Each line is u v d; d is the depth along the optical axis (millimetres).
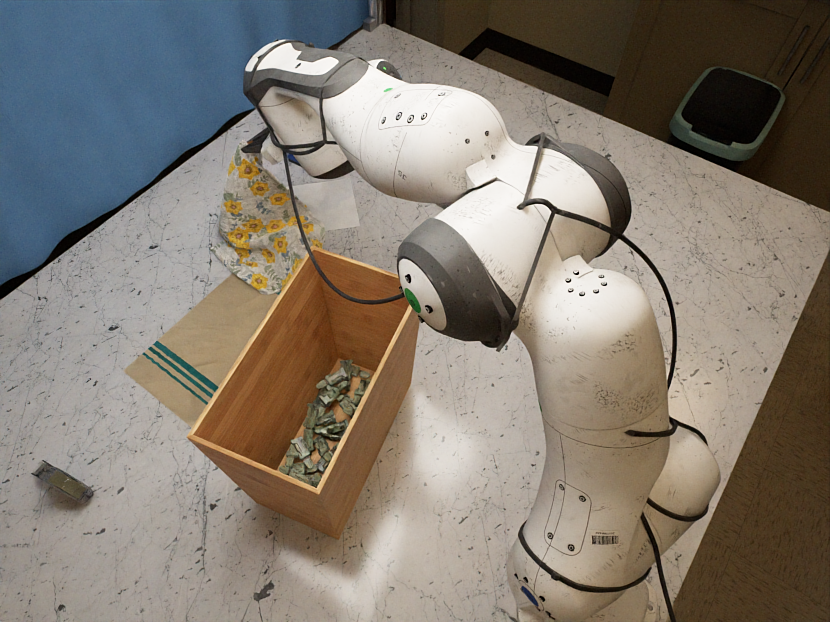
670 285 1212
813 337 2177
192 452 1017
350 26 1672
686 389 1085
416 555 928
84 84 1126
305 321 918
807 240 1279
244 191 1123
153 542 937
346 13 1631
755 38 1999
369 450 906
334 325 1017
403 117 513
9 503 969
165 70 1256
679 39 2144
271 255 1217
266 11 1398
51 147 1136
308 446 993
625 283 464
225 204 1147
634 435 485
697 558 1761
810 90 2011
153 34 1190
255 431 871
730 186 1365
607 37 2728
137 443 1025
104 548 932
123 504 969
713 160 1947
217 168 1391
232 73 1408
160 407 1062
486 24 3034
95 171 1233
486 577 911
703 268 1237
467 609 887
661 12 2115
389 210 1321
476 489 985
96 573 912
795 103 2059
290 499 788
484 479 994
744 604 1694
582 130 1468
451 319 469
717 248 1266
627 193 508
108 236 1277
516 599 886
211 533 945
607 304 448
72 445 1023
